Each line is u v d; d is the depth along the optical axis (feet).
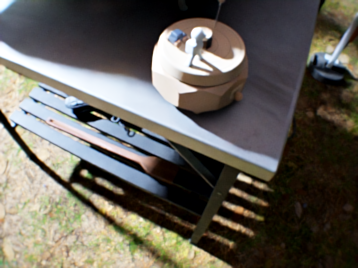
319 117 4.146
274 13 1.552
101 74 1.223
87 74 1.219
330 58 4.660
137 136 2.899
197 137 1.088
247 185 3.502
